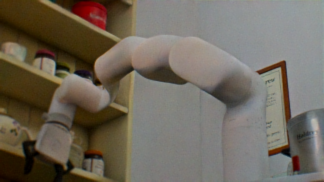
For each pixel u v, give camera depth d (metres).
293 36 2.910
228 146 1.319
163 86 2.942
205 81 1.337
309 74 2.769
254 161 1.288
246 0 3.195
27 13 2.258
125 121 2.347
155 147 2.751
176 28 3.185
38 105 2.275
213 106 3.058
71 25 2.335
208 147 2.977
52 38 2.409
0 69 2.039
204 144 3.000
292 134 2.238
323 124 2.168
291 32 2.927
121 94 2.423
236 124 1.330
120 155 2.293
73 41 2.432
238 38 3.128
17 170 2.018
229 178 1.285
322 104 2.666
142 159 2.659
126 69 1.704
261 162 1.295
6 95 2.201
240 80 1.341
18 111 2.219
